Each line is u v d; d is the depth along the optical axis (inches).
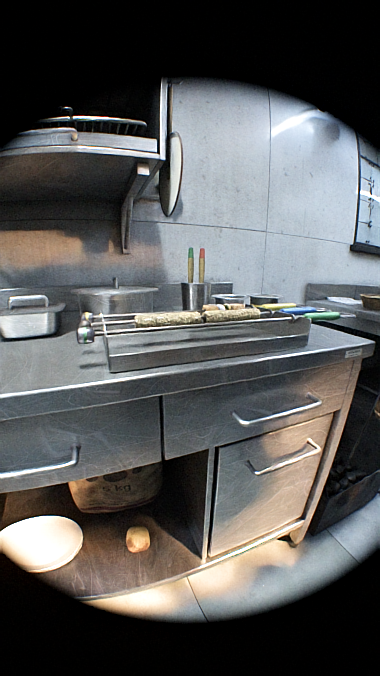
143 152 20.14
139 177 22.44
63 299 35.52
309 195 46.37
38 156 17.96
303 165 43.79
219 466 20.64
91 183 26.39
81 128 29.24
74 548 25.30
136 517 30.96
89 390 13.21
